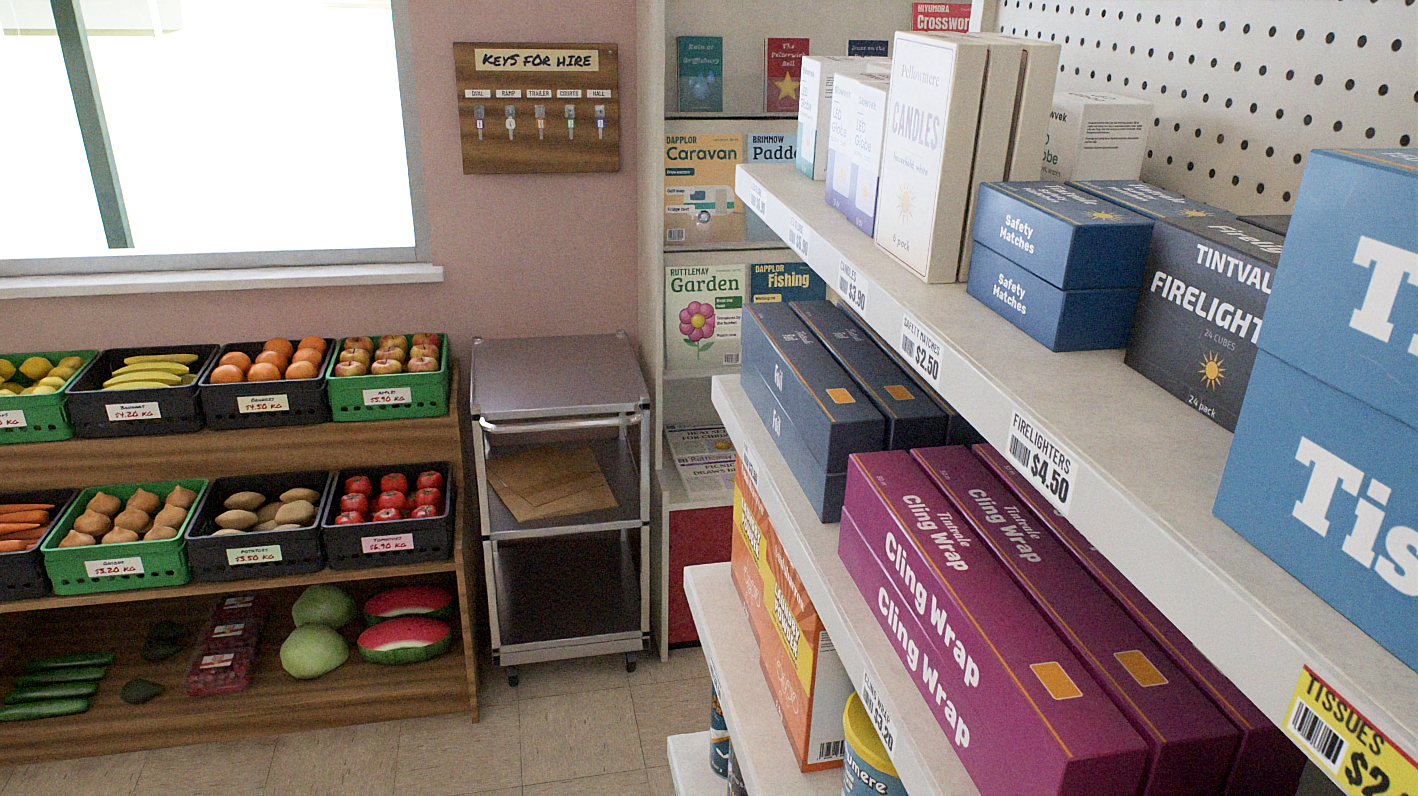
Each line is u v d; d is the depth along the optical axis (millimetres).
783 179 976
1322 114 614
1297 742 322
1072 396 503
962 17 2527
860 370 914
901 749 623
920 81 657
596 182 2565
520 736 2449
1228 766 514
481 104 2385
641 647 2608
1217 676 537
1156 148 774
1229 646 352
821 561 798
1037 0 928
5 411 2197
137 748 2355
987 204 617
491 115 2401
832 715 914
